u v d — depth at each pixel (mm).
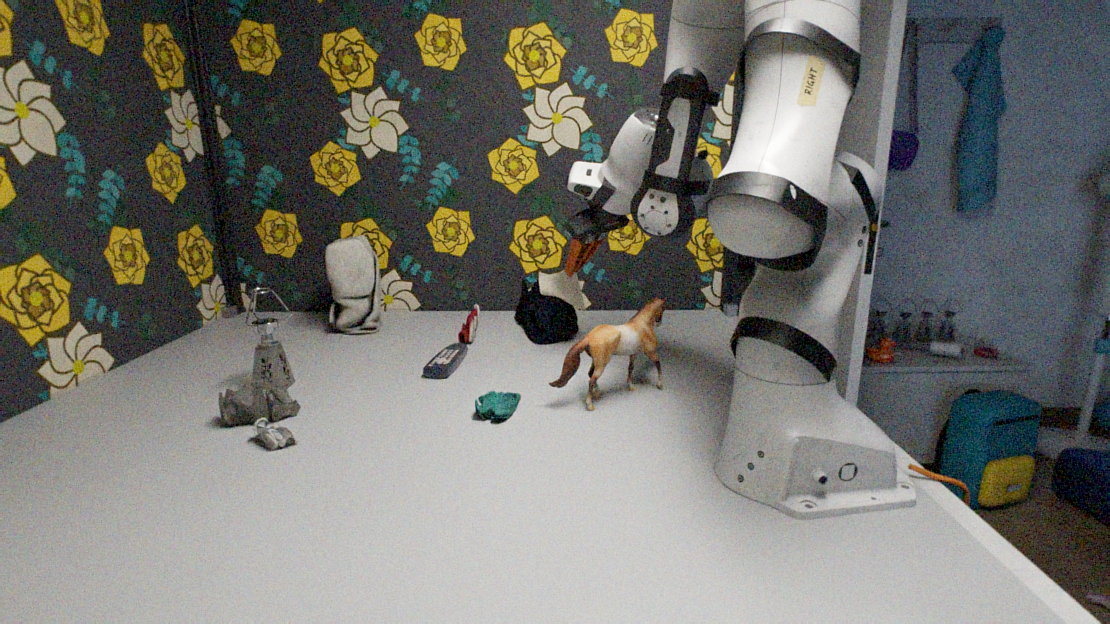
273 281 1521
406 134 1414
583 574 556
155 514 658
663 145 839
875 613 501
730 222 566
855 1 561
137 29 1192
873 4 1544
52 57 991
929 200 2472
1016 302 2575
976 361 2225
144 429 870
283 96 1403
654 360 967
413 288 1512
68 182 1025
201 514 658
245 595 533
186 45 1350
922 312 2477
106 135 1112
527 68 1366
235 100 1409
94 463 772
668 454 777
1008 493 2028
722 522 631
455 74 1375
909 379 2206
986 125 2258
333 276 1279
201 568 569
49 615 510
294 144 1430
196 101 1384
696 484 705
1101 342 2331
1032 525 1977
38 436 851
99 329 1094
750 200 546
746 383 670
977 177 2302
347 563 575
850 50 556
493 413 883
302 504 675
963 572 547
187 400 975
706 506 660
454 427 865
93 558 585
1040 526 1970
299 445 816
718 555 579
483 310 1519
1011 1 2270
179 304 1326
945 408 2233
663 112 819
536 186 1434
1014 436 2013
